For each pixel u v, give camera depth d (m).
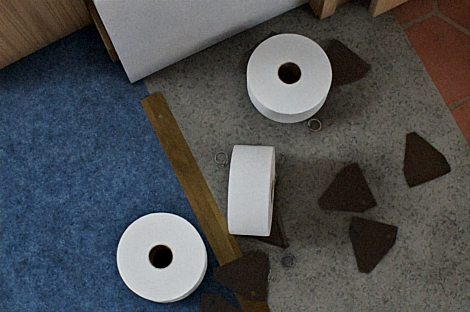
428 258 1.178
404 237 1.185
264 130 1.224
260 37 1.258
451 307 1.160
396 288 1.168
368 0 1.272
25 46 1.222
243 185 1.070
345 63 1.245
